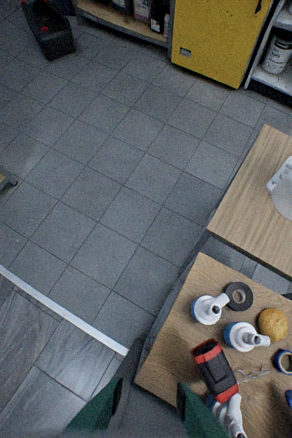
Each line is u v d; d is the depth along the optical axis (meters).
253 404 0.502
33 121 1.783
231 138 1.772
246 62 1.644
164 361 0.529
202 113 1.849
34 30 1.904
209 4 1.469
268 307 0.576
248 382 0.516
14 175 1.614
